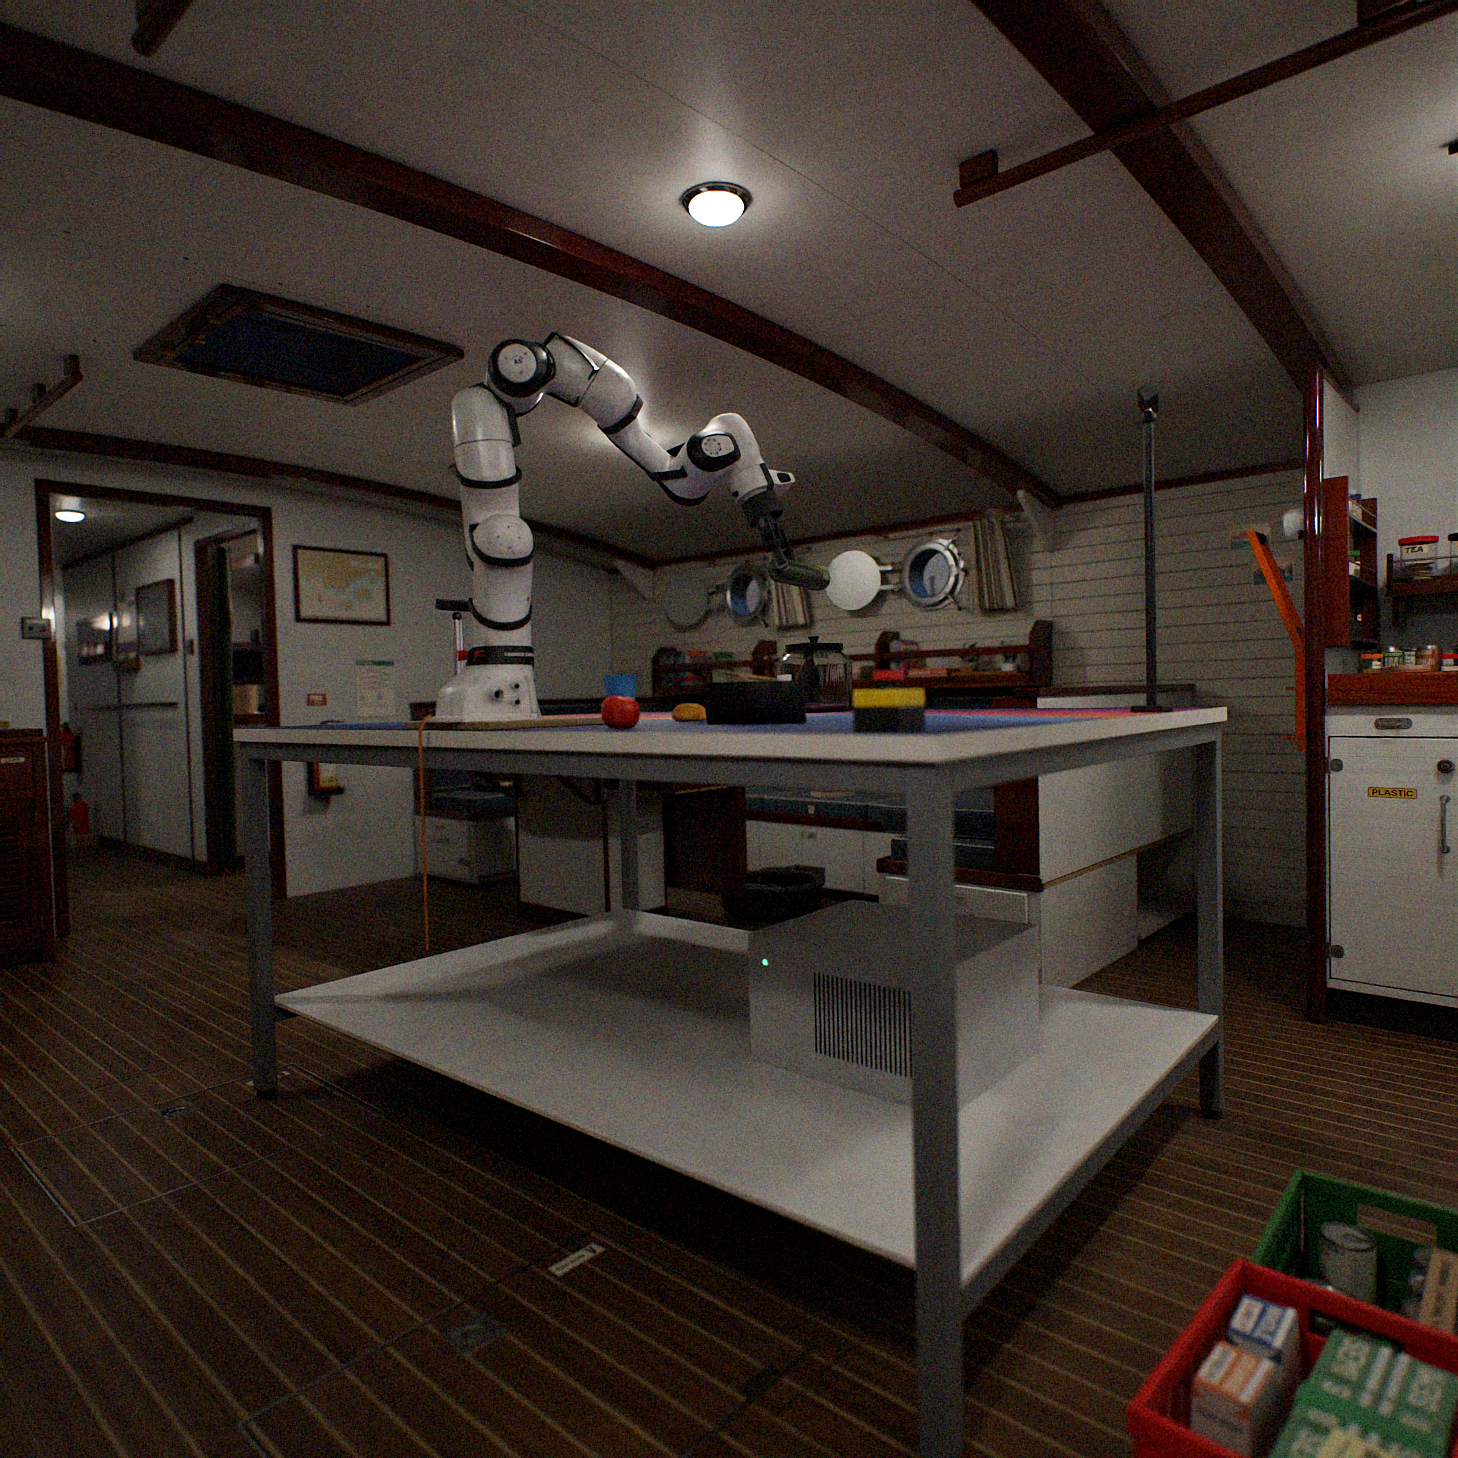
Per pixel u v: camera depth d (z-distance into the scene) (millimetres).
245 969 3506
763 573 5446
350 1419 1290
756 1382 1339
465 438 1808
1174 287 2538
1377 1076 2318
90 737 6885
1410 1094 2213
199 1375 1381
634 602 6183
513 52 1599
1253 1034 2614
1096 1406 1280
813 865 4479
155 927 4213
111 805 6623
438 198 1986
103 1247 1716
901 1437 1235
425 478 4573
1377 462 3043
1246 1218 1719
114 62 1554
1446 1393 1049
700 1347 1415
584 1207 1811
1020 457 3886
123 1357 1424
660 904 4068
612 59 1631
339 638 4982
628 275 2374
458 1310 1515
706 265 2437
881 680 1251
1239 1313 1192
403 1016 2222
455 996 2363
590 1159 1999
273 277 2426
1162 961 3321
